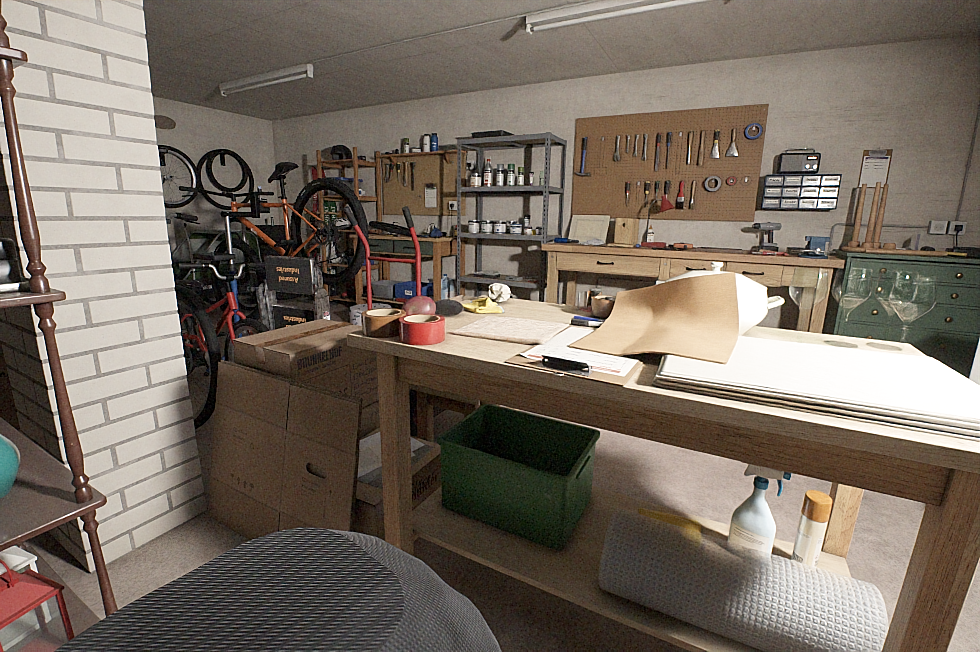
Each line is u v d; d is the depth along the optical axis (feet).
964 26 8.207
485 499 3.943
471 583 4.293
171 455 4.791
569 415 2.815
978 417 1.863
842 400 2.052
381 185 16.598
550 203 13.586
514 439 4.759
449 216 15.411
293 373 4.626
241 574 0.701
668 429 2.529
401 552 0.840
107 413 4.216
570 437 4.434
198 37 9.859
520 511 3.782
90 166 3.869
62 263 3.777
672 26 8.971
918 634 2.068
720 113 10.949
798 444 2.221
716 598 2.728
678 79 11.319
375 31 9.561
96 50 3.790
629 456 6.712
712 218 11.473
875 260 8.877
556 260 11.695
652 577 2.996
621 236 12.091
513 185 12.882
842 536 3.590
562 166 13.125
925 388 2.213
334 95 14.750
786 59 10.161
